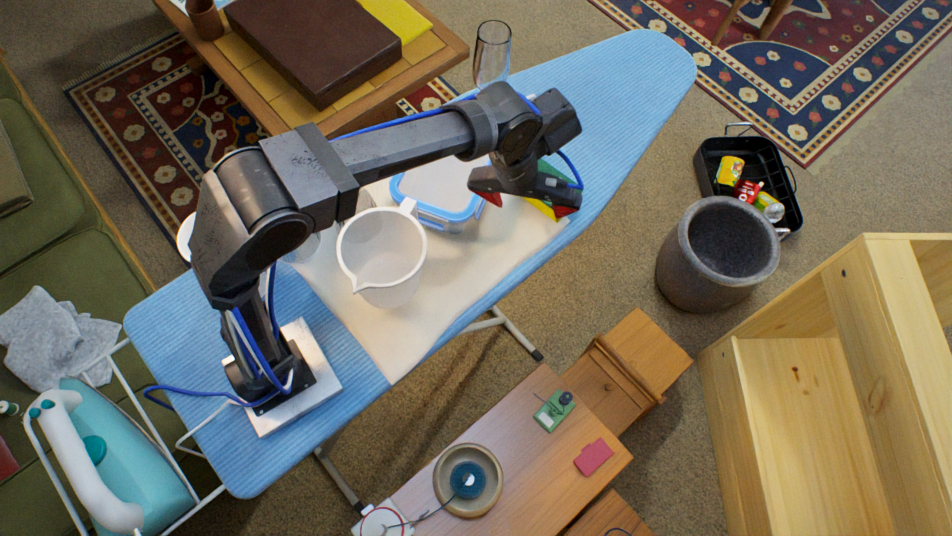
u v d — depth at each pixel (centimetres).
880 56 240.0
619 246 197.7
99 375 128.4
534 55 233.9
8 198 143.2
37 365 126.8
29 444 123.4
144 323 88.0
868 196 210.1
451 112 58.4
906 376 97.9
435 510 103.5
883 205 208.6
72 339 129.0
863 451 149.8
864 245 108.3
